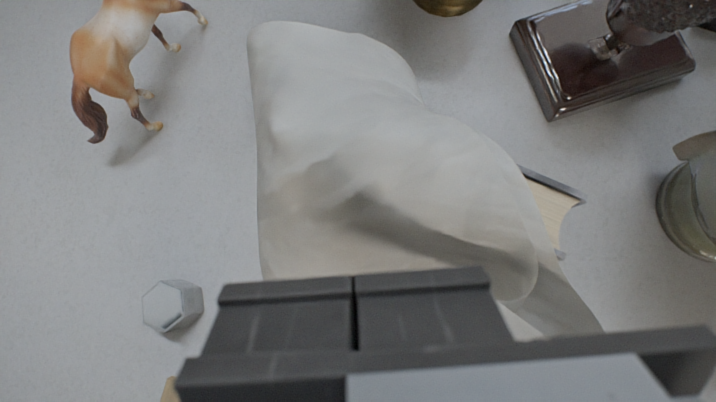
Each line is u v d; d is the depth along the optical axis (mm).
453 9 446
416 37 455
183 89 474
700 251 369
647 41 336
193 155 459
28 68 503
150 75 482
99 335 435
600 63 395
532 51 410
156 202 454
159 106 474
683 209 363
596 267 395
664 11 277
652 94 418
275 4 481
